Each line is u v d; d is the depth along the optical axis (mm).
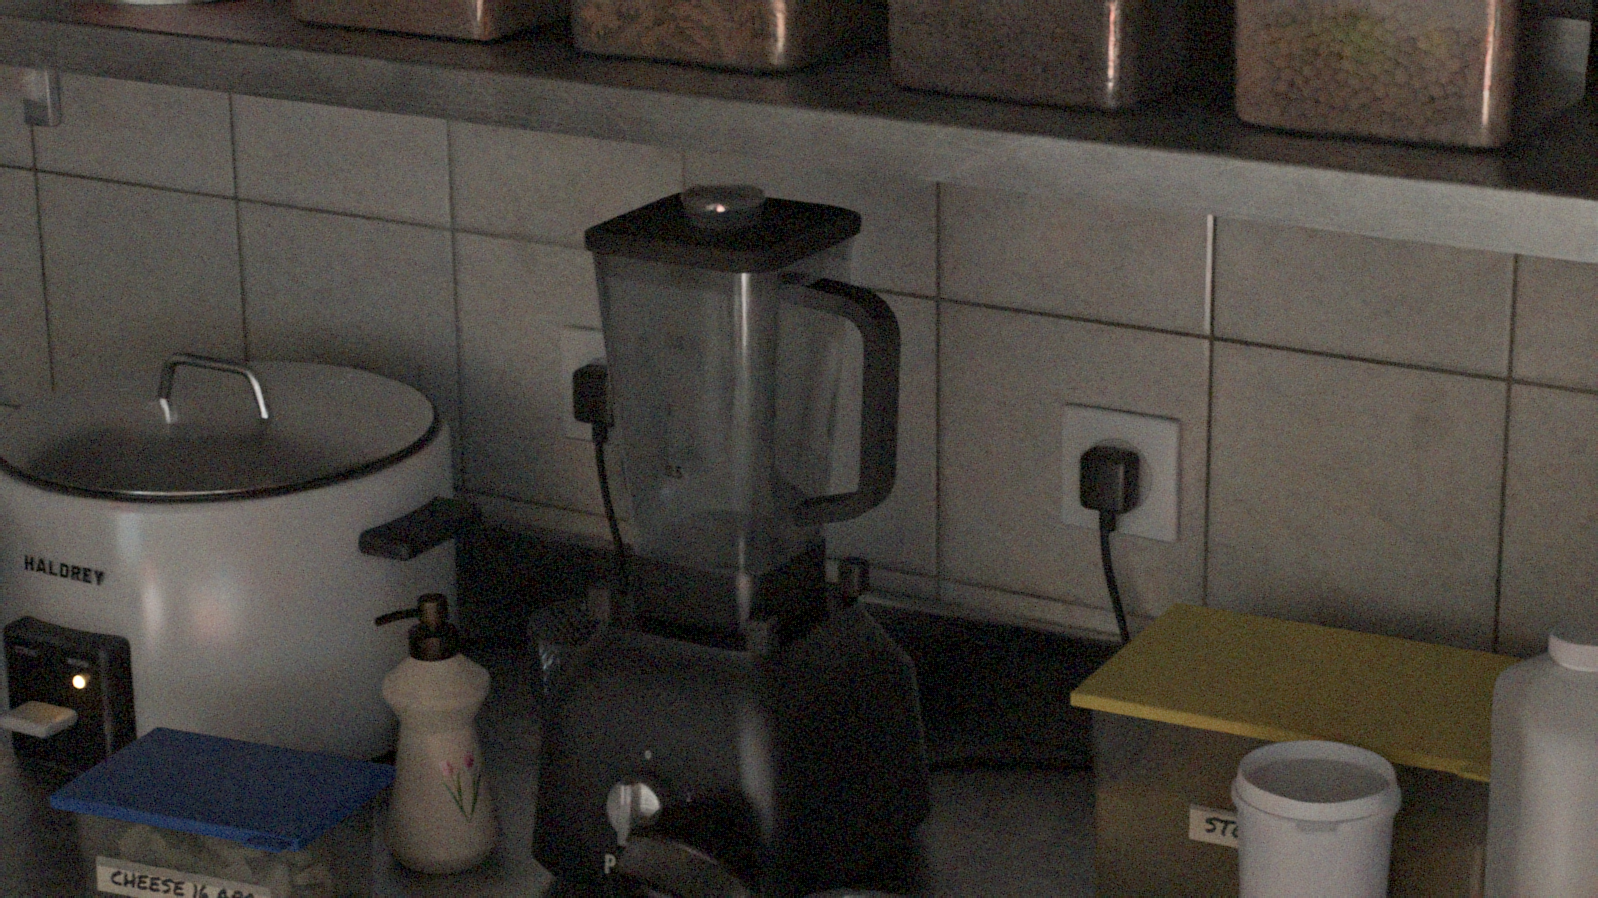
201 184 2655
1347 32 1894
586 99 2083
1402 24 1879
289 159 2605
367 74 2161
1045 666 2369
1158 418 2286
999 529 2380
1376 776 1935
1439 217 1830
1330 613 2270
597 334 2493
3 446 2324
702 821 2032
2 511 2293
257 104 2606
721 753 2085
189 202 2666
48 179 2733
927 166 1978
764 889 2048
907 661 2201
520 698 2480
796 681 2103
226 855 2068
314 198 2603
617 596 2144
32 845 2251
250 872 2049
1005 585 2390
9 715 2253
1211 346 2260
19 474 2277
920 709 2431
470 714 2181
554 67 2116
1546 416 2157
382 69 2154
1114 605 2319
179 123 2650
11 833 2269
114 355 2750
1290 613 2285
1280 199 1873
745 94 2037
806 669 2114
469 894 2174
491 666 2540
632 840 2050
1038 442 2346
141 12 2297
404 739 2190
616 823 2112
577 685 2141
